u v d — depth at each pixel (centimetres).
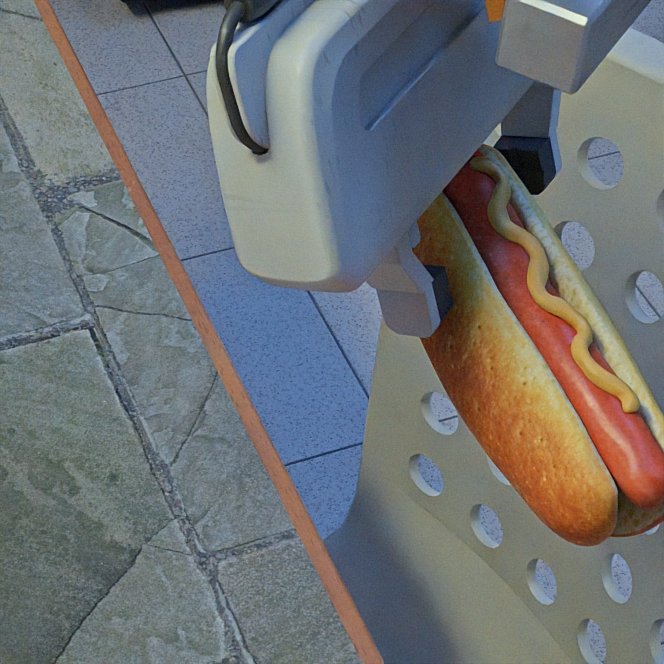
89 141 102.4
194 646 78.0
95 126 103.4
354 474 187.3
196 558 81.4
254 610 79.4
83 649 77.8
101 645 78.0
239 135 50.9
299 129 50.9
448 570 112.2
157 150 224.5
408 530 114.4
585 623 103.2
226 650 77.9
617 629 100.0
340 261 52.8
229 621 79.0
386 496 115.1
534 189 65.6
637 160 90.7
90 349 90.7
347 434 191.3
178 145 225.3
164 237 97.1
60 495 83.9
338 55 51.4
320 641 78.3
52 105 104.7
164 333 91.6
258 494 84.1
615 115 90.4
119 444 86.2
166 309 92.8
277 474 85.3
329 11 51.8
